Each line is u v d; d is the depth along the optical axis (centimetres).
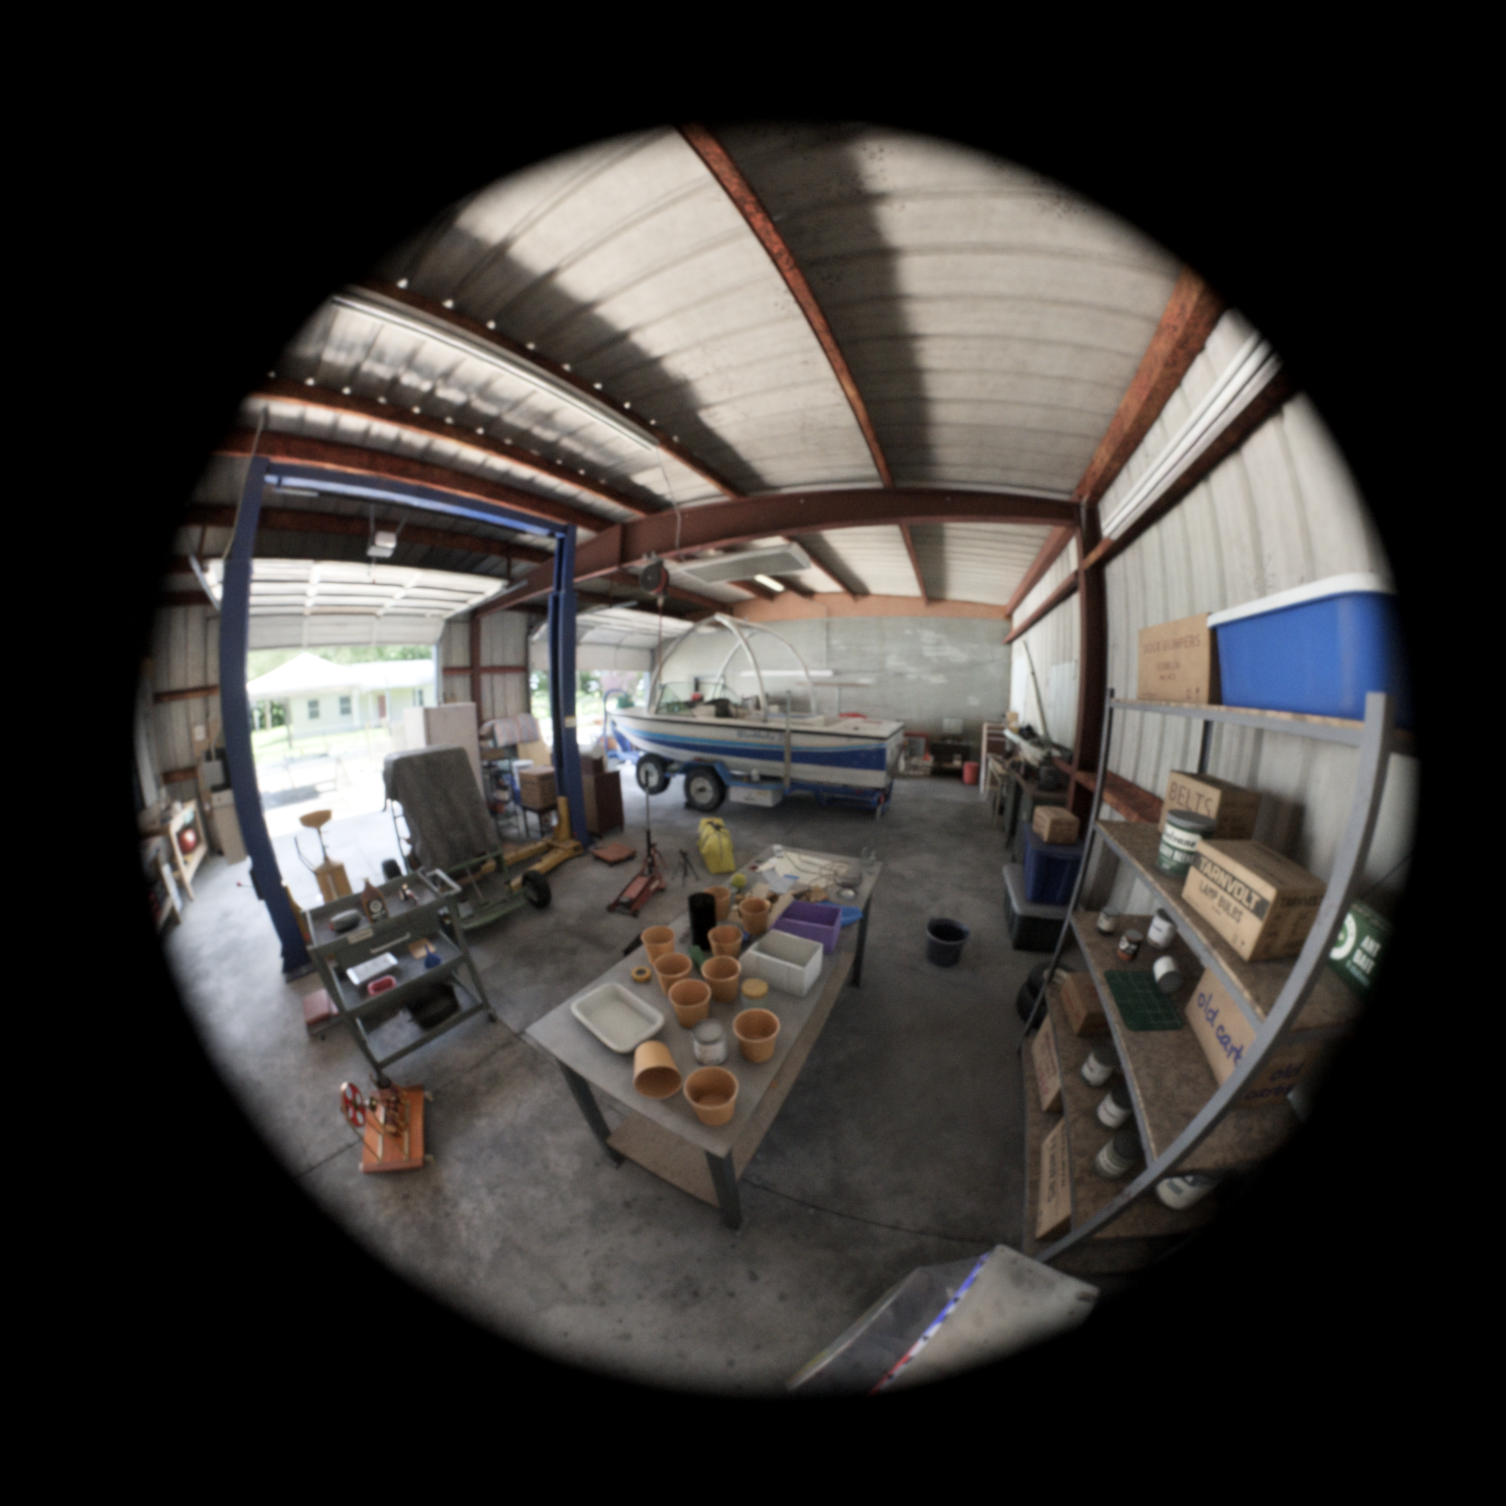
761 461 309.0
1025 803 350.5
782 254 80.5
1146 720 188.2
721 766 545.7
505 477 292.0
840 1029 184.6
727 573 385.0
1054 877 224.3
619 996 104.2
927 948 241.3
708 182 49.3
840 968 208.2
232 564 81.2
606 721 723.5
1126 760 215.8
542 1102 120.7
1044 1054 124.6
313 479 116.8
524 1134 101.8
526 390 173.2
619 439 262.5
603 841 439.3
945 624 781.7
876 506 314.7
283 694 504.3
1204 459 81.8
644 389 196.8
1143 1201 37.3
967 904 307.4
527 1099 119.8
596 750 427.2
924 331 128.4
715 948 124.0
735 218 68.2
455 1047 134.7
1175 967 77.2
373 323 63.0
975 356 137.4
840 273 98.3
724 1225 79.7
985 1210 75.4
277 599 220.8
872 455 275.7
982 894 321.7
